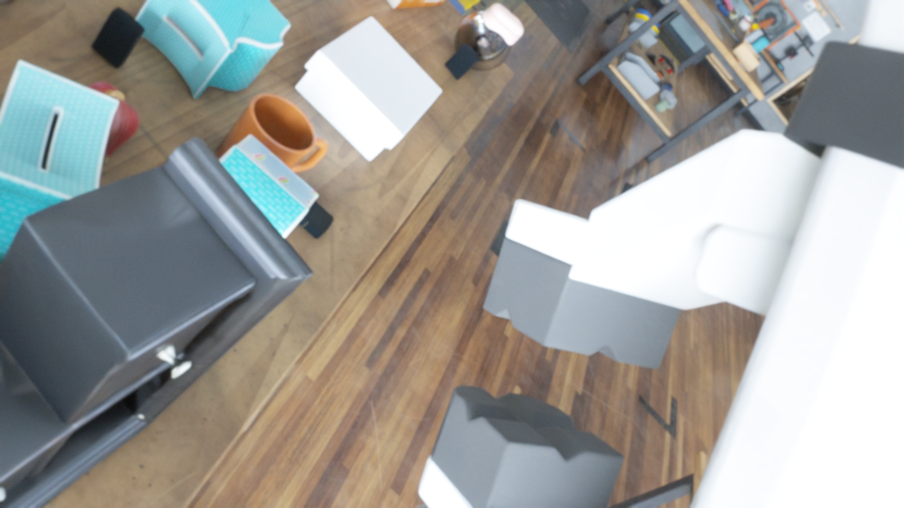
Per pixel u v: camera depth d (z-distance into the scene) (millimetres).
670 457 2978
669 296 79
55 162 470
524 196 3306
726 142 59
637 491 2668
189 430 571
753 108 8739
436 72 1226
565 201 3601
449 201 2816
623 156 4613
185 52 764
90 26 719
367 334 2099
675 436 3104
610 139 4609
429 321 2333
